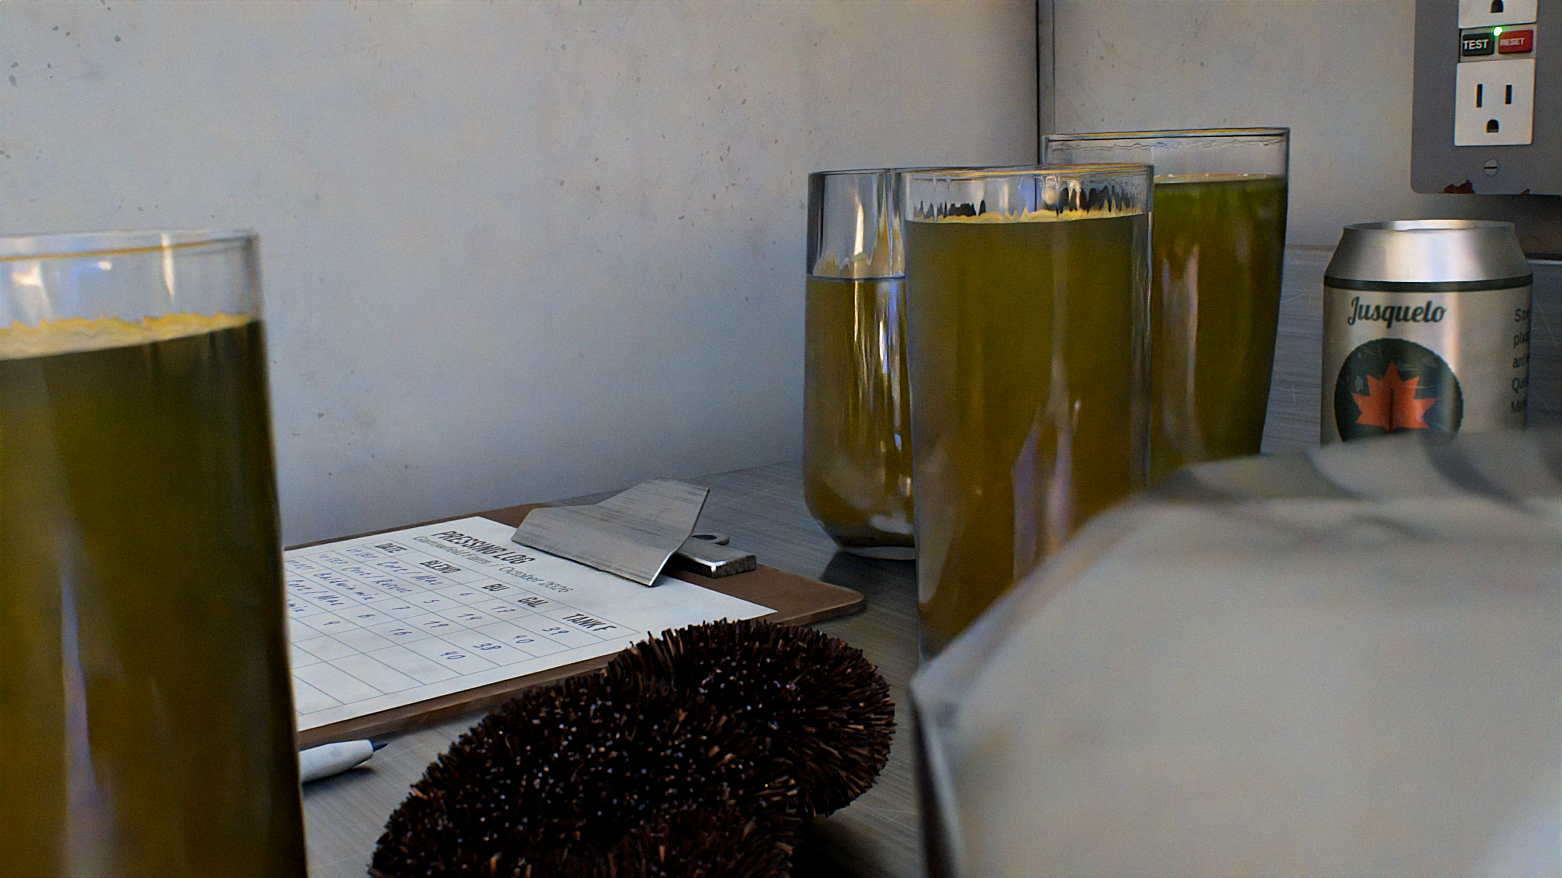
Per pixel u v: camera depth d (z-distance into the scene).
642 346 0.835
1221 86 0.858
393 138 0.749
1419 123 0.708
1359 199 0.800
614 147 0.812
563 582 0.619
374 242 0.750
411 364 0.767
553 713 0.322
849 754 0.368
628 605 0.585
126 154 0.686
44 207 0.671
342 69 0.732
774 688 0.351
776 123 0.863
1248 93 0.845
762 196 0.864
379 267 0.753
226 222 0.712
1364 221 0.800
